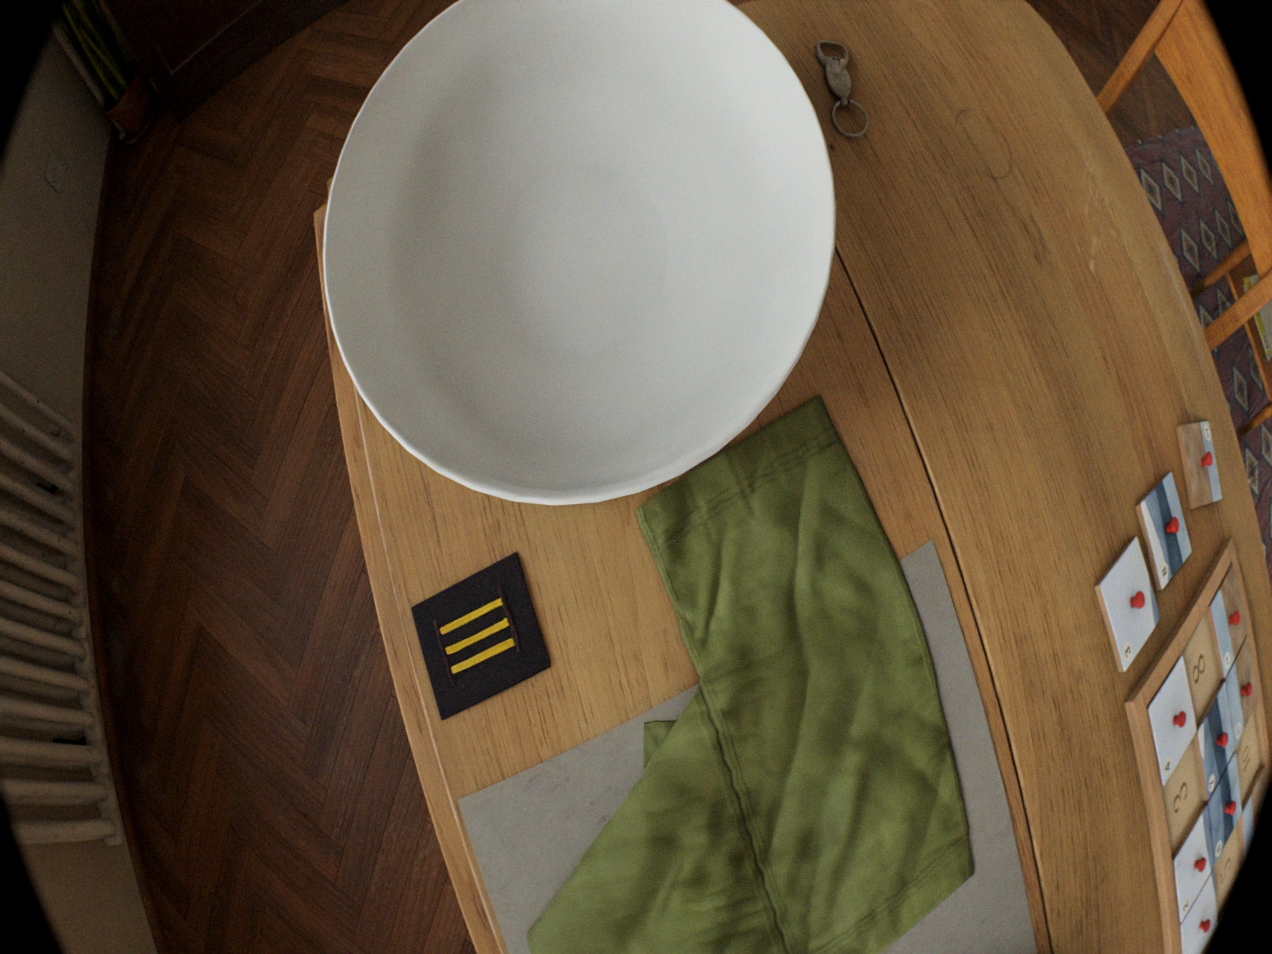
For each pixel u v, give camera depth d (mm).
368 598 1109
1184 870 290
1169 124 1439
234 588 1110
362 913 979
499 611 359
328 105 1373
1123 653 338
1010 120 447
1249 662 323
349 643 1091
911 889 318
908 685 346
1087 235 423
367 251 354
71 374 1129
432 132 390
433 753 363
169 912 942
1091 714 339
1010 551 365
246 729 1048
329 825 1014
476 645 355
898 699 344
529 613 359
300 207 1303
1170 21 482
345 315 318
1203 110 493
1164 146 1400
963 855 321
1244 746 314
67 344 1120
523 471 335
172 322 1249
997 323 401
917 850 324
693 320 380
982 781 333
